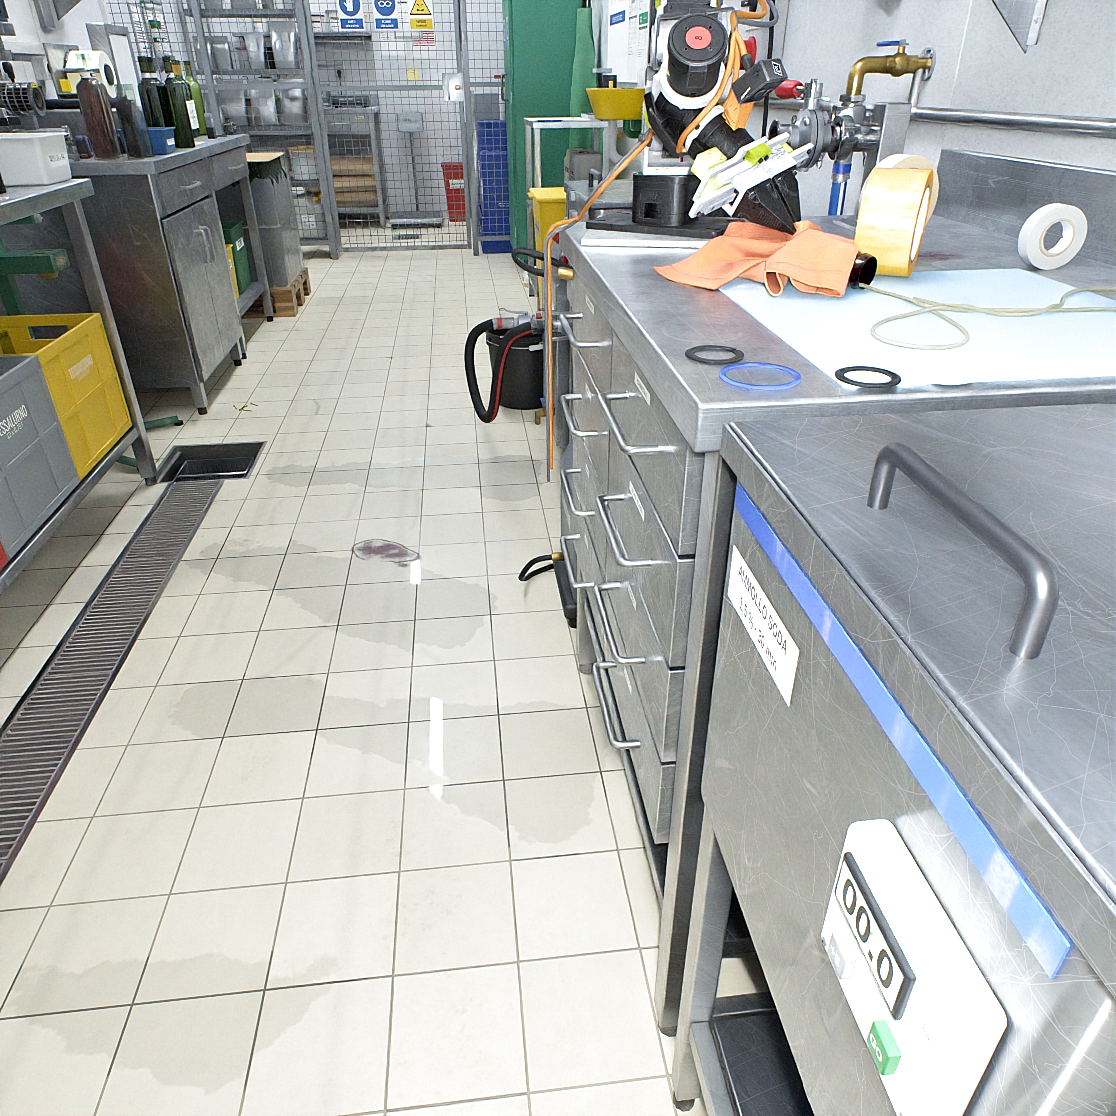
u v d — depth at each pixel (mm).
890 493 460
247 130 5360
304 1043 1089
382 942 1215
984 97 1295
